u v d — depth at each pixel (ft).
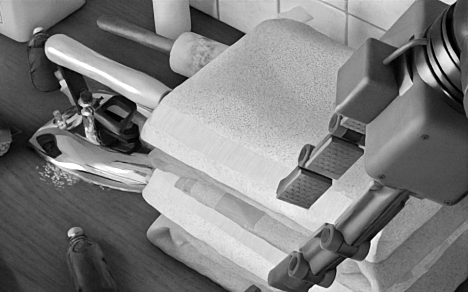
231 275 3.926
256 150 3.613
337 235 2.326
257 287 3.685
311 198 2.662
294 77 3.879
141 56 4.938
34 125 4.634
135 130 4.396
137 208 4.267
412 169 2.120
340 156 2.534
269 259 3.723
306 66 3.920
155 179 3.991
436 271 3.861
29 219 4.247
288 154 3.568
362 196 2.264
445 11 2.082
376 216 2.263
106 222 4.220
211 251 3.915
